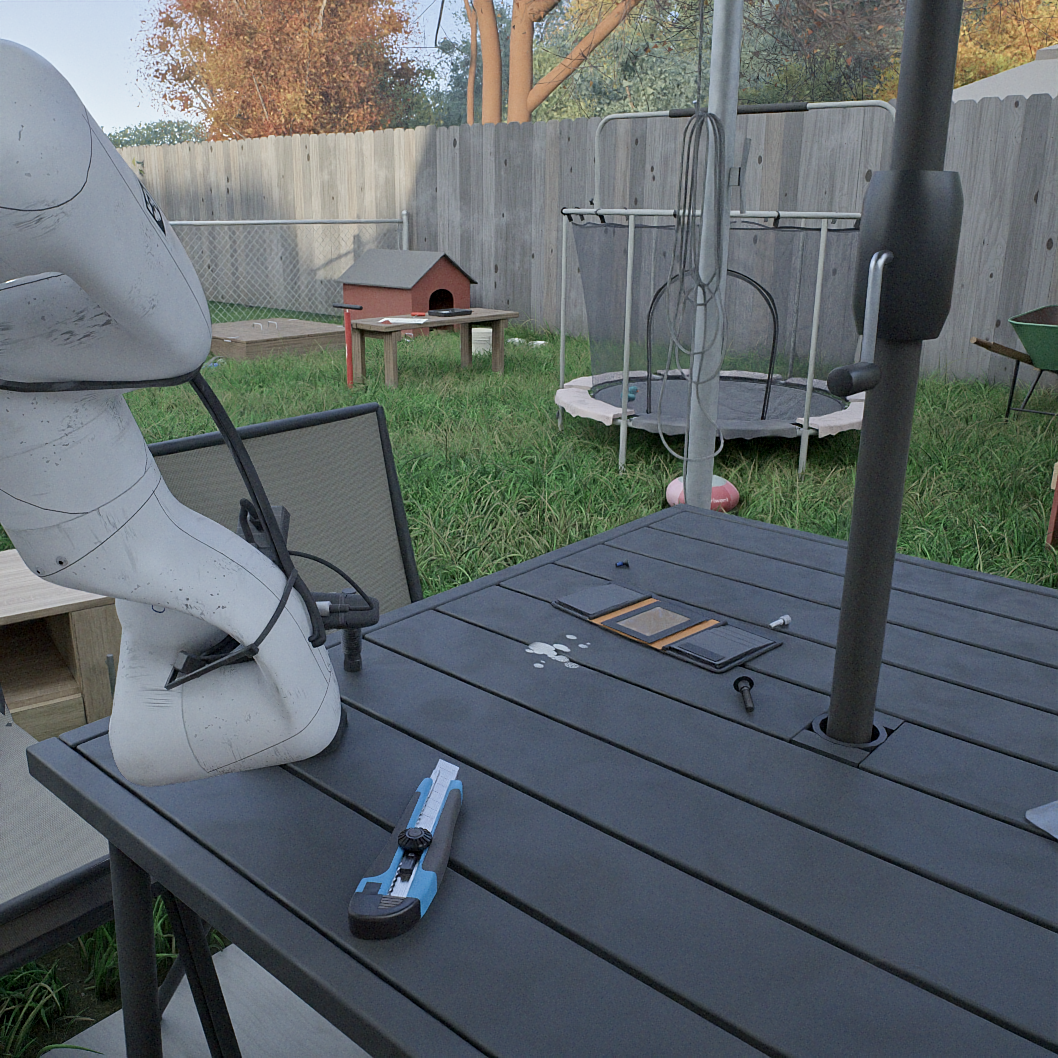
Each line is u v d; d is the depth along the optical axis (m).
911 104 0.714
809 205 6.945
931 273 0.729
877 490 0.798
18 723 1.880
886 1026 0.559
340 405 5.607
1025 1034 0.558
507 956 0.611
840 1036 0.553
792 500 3.892
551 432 4.773
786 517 3.747
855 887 0.676
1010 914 0.650
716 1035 0.553
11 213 0.356
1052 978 0.595
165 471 1.295
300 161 10.412
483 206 8.906
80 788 0.779
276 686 0.571
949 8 0.690
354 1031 0.573
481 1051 0.548
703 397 1.807
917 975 0.598
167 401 5.538
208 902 0.664
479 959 0.609
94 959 1.559
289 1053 1.428
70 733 0.859
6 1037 1.388
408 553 1.597
